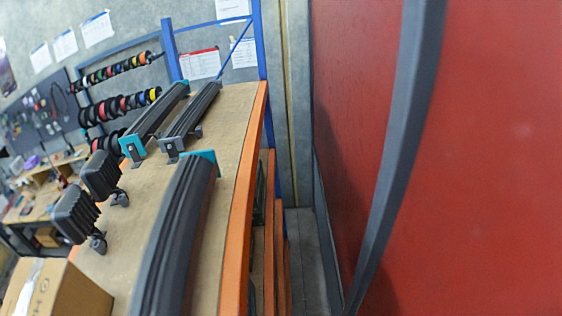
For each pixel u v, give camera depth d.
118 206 0.519
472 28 0.144
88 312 0.261
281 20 1.271
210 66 1.418
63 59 1.021
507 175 0.146
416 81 0.240
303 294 1.845
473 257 0.195
